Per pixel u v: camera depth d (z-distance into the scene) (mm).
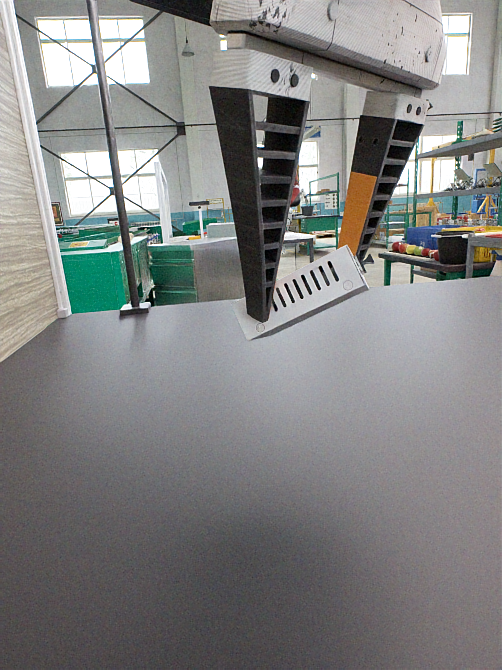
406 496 295
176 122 15391
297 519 280
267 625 210
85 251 2566
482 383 466
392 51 195
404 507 285
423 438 366
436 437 366
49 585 242
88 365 612
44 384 550
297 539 263
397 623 207
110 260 2424
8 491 331
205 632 209
